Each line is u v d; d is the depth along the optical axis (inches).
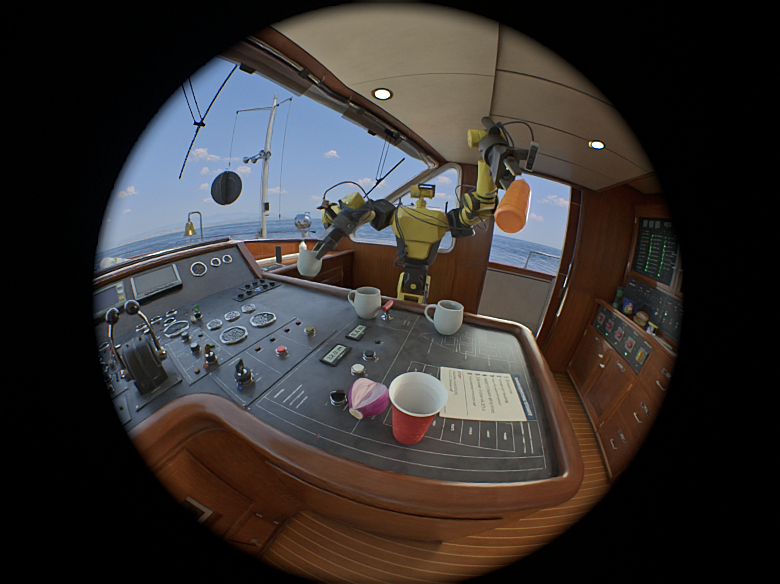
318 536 17.96
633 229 34.36
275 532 15.46
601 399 33.97
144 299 17.05
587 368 46.25
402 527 11.81
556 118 19.36
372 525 14.54
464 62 13.98
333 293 33.30
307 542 16.20
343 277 75.96
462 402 13.79
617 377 30.27
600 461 22.99
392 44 12.45
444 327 22.58
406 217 36.33
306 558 12.88
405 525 10.95
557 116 18.69
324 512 18.03
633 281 36.73
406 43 12.10
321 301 30.38
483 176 21.79
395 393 10.69
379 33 10.45
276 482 15.72
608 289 46.20
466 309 69.95
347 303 30.44
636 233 33.01
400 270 74.18
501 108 23.59
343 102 26.05
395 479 7.62
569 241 50.79
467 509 5.85
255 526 12.18
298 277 52.67
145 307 17.14
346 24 8.59
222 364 14.56
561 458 7.33
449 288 69.83
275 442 8.60
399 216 36.78
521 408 12.59
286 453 8.16
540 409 12.28
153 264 20.39
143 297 16.81
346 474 7.67
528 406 12.66
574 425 38.12
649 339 20.96
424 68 16.90
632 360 26.86
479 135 17.41
